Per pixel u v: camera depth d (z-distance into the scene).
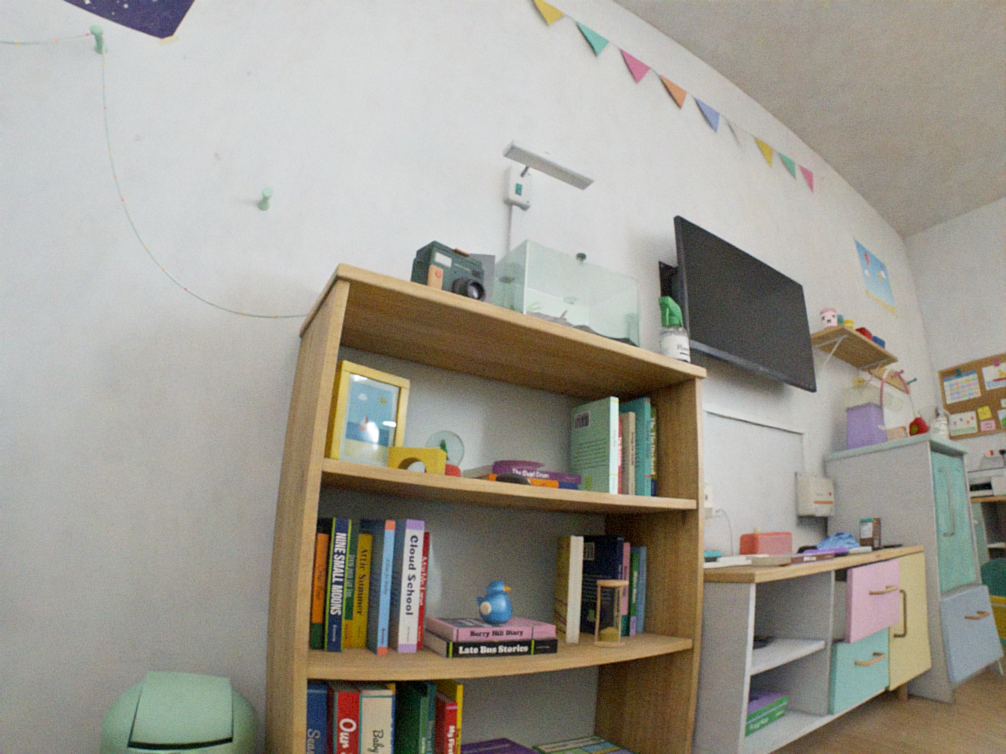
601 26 1.903
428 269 0.918
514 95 1.523
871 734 1.082
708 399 1.616
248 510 0.900
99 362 0.811
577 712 1.088
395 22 1.365
